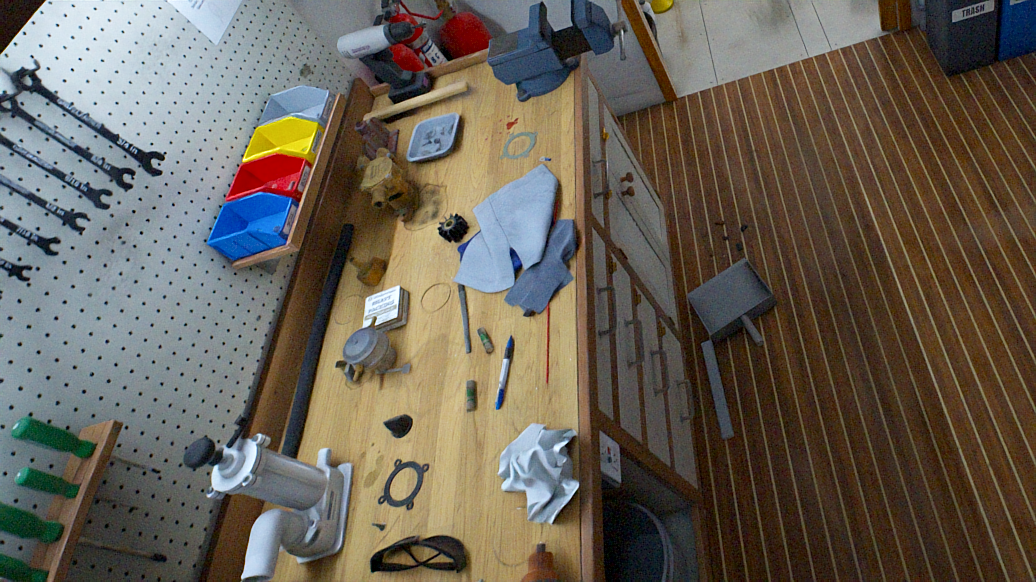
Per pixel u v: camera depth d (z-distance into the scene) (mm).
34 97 925
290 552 998
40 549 763
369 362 1172
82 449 824
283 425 1192
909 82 2544
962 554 1572
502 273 1264
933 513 1641
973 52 2430
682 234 2367
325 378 1241
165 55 1162
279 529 950
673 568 1413
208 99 1229
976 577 1537
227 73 1291
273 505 1103
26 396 813
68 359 875
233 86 1297
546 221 1317
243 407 1118
